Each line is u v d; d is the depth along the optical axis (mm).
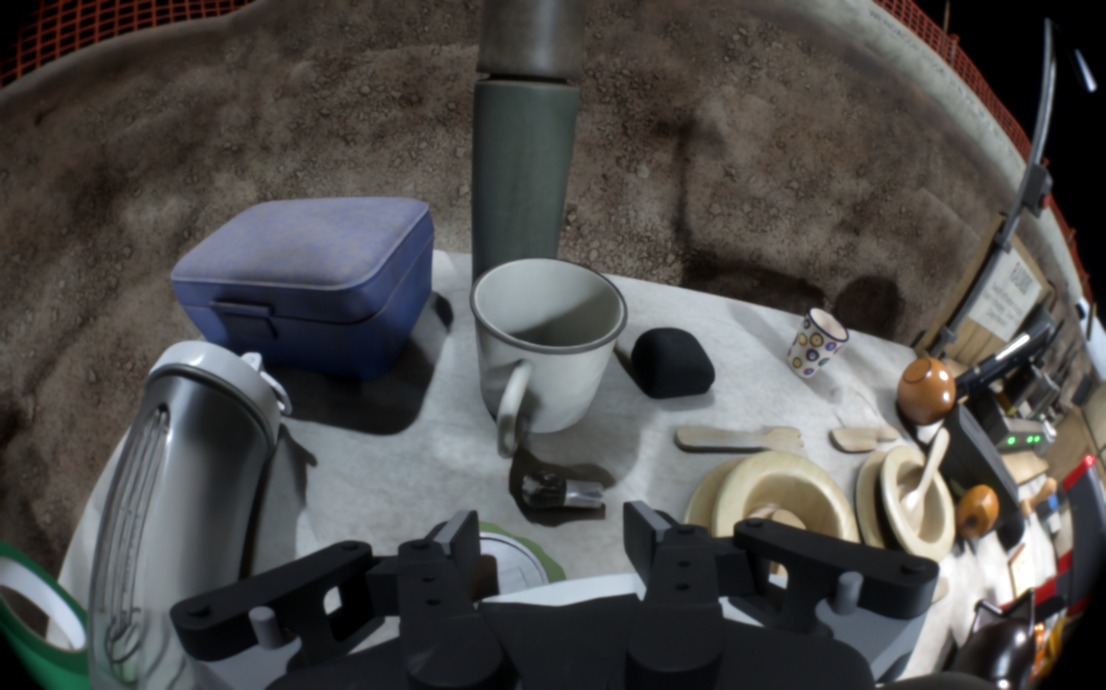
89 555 69
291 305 186
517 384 163
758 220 812
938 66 427
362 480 186
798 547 54
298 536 152
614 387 263
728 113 666
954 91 447
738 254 841
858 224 776
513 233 253
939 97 525
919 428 242
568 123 210
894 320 860
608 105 708
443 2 587
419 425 221
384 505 177
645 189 810
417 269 262
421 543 79
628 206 835
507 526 179
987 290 231
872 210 730
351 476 187
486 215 250
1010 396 164
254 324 194
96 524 90
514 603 56
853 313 897
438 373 256
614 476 207
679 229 832
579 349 169
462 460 207
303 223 229
